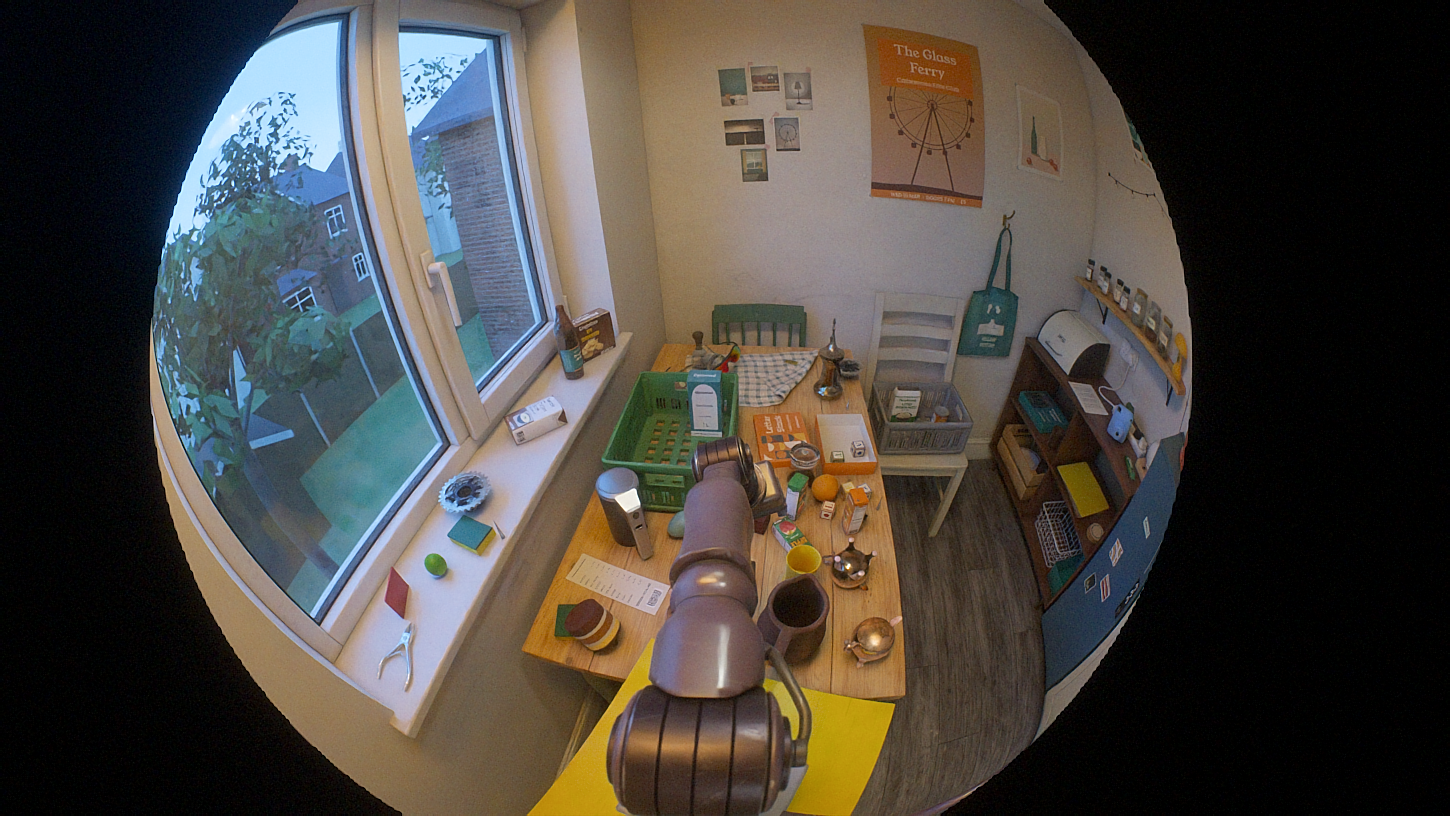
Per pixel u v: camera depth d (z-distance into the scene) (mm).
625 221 1380
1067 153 1043
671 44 1299
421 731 423
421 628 536
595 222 1189
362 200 588
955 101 1141
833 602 769
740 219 1624
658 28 1269
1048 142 1062
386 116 546
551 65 955
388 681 433
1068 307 1389
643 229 1577
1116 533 678
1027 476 1444
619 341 1341
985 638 1095
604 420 1276
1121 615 407
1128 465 729
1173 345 589
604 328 1256
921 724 890
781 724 122
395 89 545
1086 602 717
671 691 139
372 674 436
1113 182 883
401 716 382
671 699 137
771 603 629
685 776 102
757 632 170
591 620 694
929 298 1539
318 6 270
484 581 631
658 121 1478
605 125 1152
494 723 624
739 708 127
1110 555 673
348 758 222
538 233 1135
